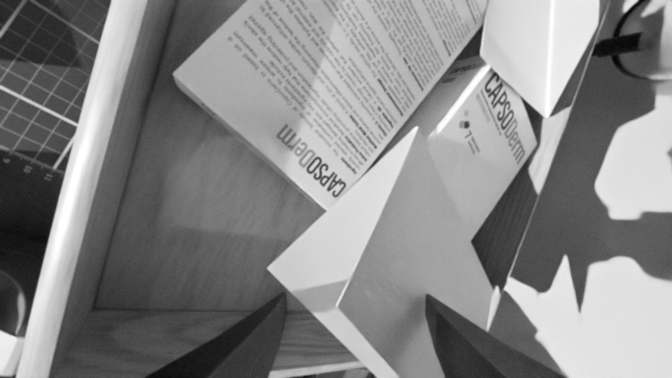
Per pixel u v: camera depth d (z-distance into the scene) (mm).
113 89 73
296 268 117
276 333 102
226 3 118
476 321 167
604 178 322
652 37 205
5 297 128
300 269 118
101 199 85
